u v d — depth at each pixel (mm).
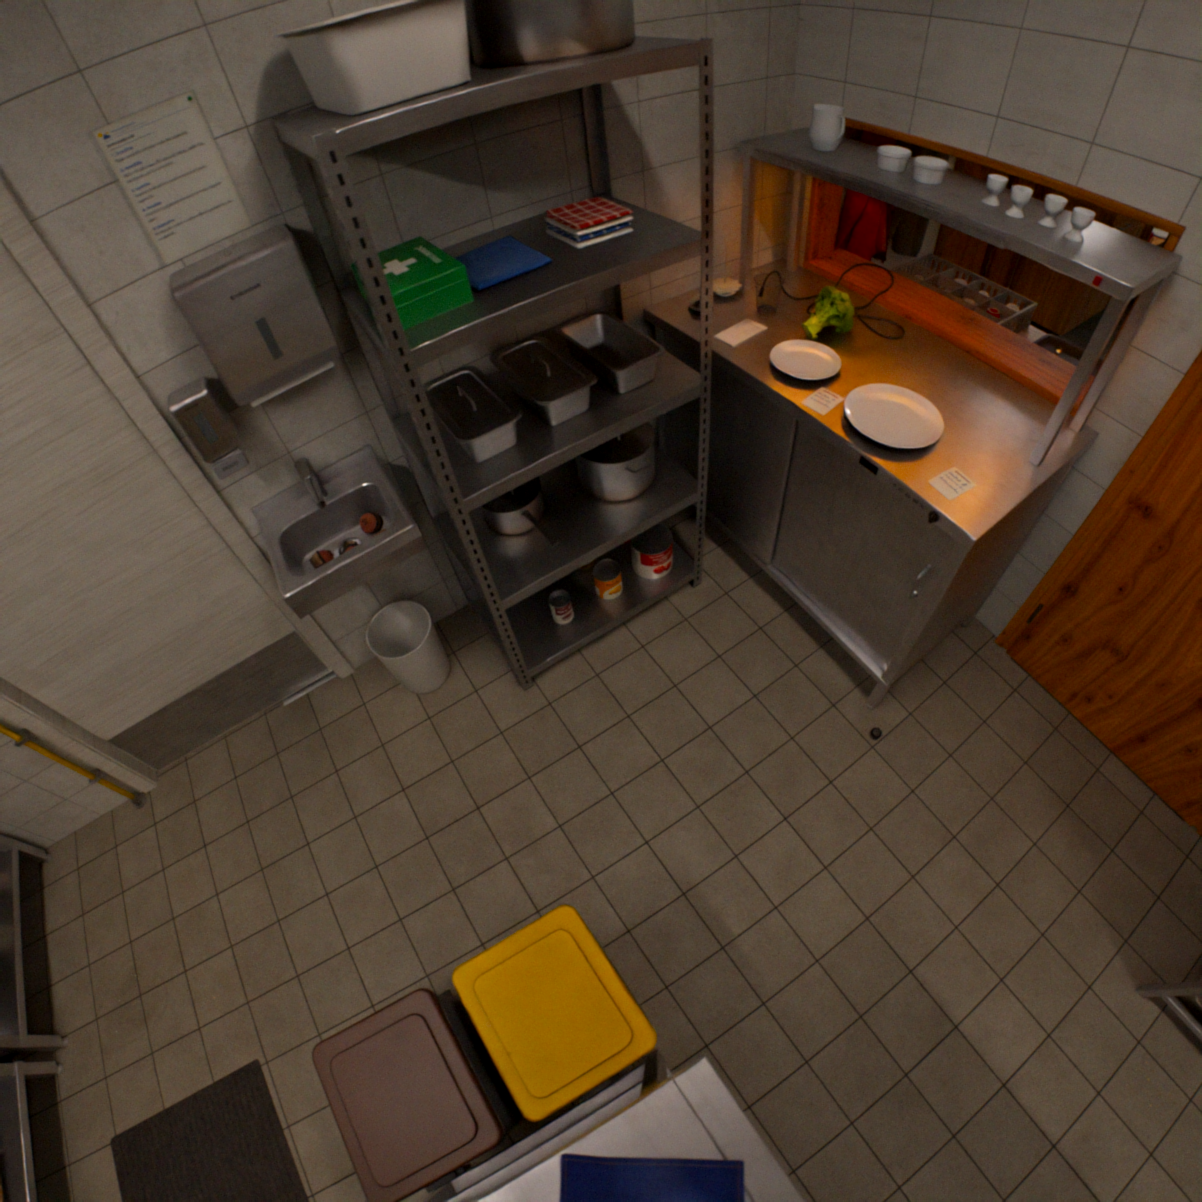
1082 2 876
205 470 1483
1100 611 1560
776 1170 658
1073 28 918
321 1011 1588
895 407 1466
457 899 1774
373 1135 951
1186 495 1189
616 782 1952
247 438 1497
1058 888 1507
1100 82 936
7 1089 1300
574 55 921
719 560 2436
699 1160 679
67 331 1103
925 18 1151
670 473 2021
